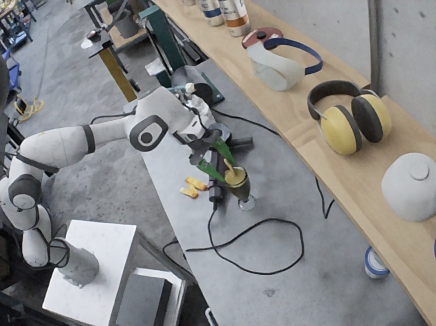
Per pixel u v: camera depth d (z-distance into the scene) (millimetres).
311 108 646
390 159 571
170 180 1367
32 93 4296
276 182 1215
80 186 2841
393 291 858
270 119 715
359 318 848
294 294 959
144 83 3459
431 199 458
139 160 2803
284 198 1167
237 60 872
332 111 578
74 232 1551
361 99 571
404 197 476
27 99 4244
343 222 1046
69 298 1335
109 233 1487
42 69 4680
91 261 1368
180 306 1826
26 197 862
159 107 916
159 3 1270
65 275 1347
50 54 4939
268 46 830
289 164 1244
